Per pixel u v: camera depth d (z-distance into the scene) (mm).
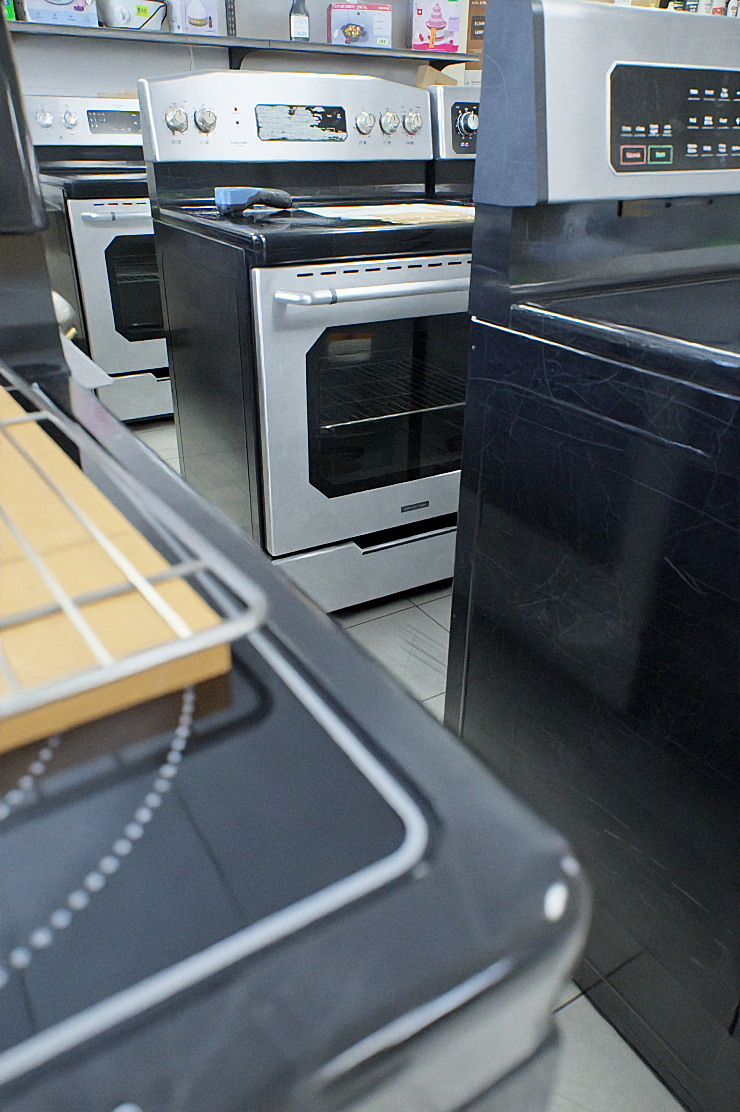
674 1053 986
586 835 1030
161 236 1926
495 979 189
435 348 2213
